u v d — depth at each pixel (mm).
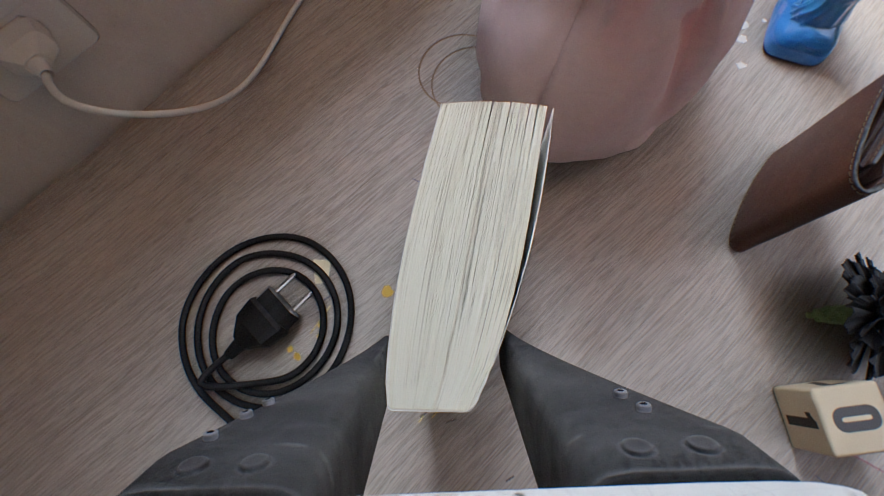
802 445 268
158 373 328
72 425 322
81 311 347
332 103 382
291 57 400
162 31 374
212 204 364
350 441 93
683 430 75
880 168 224
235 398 314
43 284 357
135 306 345
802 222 253
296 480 69
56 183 383
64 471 314
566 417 84
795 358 293
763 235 282
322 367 319
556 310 315
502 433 296
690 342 302
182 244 356
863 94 246
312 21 409
